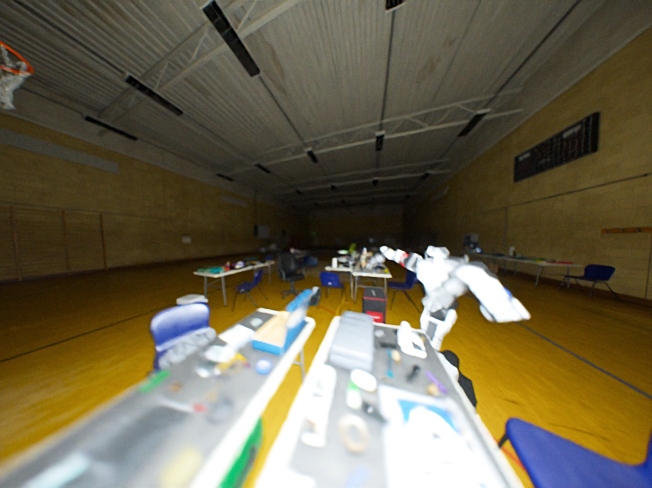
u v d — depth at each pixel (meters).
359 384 0.623
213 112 5.985
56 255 5.010
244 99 5.395
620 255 2.888
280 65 4.411
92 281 4.524
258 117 6.178
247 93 5.278
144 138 7.142
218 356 0.749
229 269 3.048
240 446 0.735
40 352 1.605
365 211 25.004
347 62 4.309
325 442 0.437
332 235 27.236
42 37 3.471
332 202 21.746
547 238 4.167
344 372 0.683
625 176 2.827
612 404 1.061
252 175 12.252
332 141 8.002
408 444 0.397
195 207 9.489
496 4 3.157
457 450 0.375
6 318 2.308
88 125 5.617
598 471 0.516
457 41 3.812
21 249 4.458
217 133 7.288
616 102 2.920
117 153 6.344
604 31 3.046
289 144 8.023
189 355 0.777
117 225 6.399
